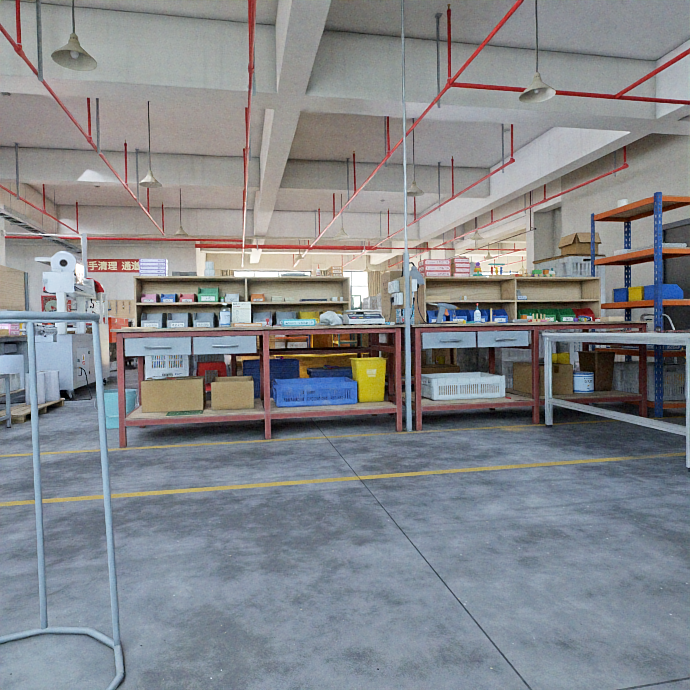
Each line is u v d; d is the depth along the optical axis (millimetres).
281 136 6560
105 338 7339
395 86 5599
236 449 3308
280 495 2374
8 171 8679
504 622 1326
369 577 1578
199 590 1517
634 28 5527
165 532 1960
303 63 4768
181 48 5173
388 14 5205
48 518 2131
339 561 1690
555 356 4514
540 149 8596
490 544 1802
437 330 3816
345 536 1893
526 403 3964
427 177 10079
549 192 10606
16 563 1717
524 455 3027
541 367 4159
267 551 1776
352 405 3817
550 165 8332
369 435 3665
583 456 2981
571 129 7793
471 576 1574
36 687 1113
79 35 4993
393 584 1533
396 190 9965
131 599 1473
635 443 3281
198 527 2004
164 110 7371
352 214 14039
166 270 4050
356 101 5581
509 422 4068
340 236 11349
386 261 19987
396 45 5594
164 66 5146
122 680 1131
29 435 3883
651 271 8031
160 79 5141
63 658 1211
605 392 4296
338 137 8528
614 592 1465
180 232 10638
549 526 1954
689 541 1798
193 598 1473
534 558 1688
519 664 1161
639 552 1718
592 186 9319
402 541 1840
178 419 3478
